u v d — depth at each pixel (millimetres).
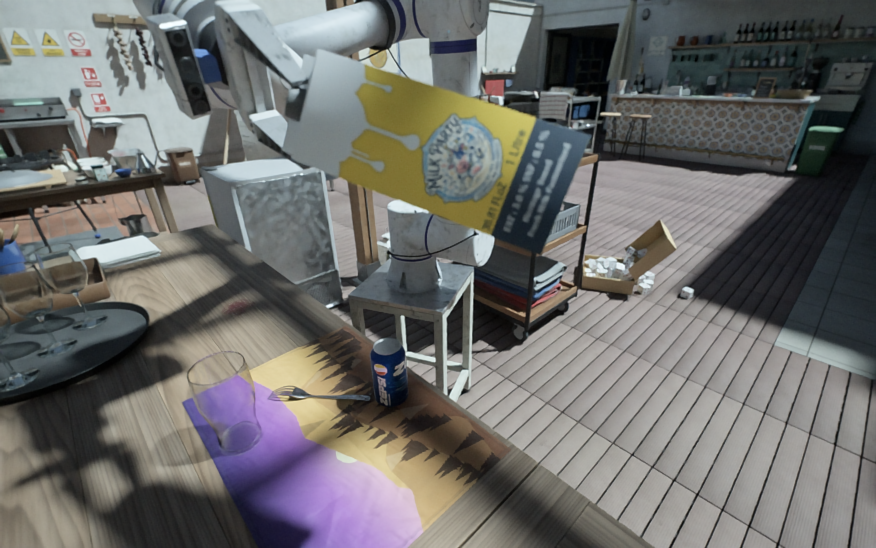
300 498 580
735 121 5684
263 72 422
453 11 905
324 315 1018
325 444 663
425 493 584
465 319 1640
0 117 3938
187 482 606
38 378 813
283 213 2062
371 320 2360
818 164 5220
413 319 2364
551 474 610
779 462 1478
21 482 610
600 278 2601
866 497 1355
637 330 2235
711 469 1458
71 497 587
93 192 2379
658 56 8114
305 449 655
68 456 650
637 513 1316
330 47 794
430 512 559
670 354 2044
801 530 1261
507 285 2171
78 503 578
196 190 5065
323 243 2281
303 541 526
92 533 540
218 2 367
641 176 5412
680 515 1309
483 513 557
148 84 5002
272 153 4613
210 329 969
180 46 377
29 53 4250
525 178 288
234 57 396
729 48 7272
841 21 6143
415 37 1015
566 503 569
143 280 1205
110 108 4832
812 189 4735
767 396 1775
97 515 562
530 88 10116
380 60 7039
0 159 3124
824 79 6550
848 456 1498
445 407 733
